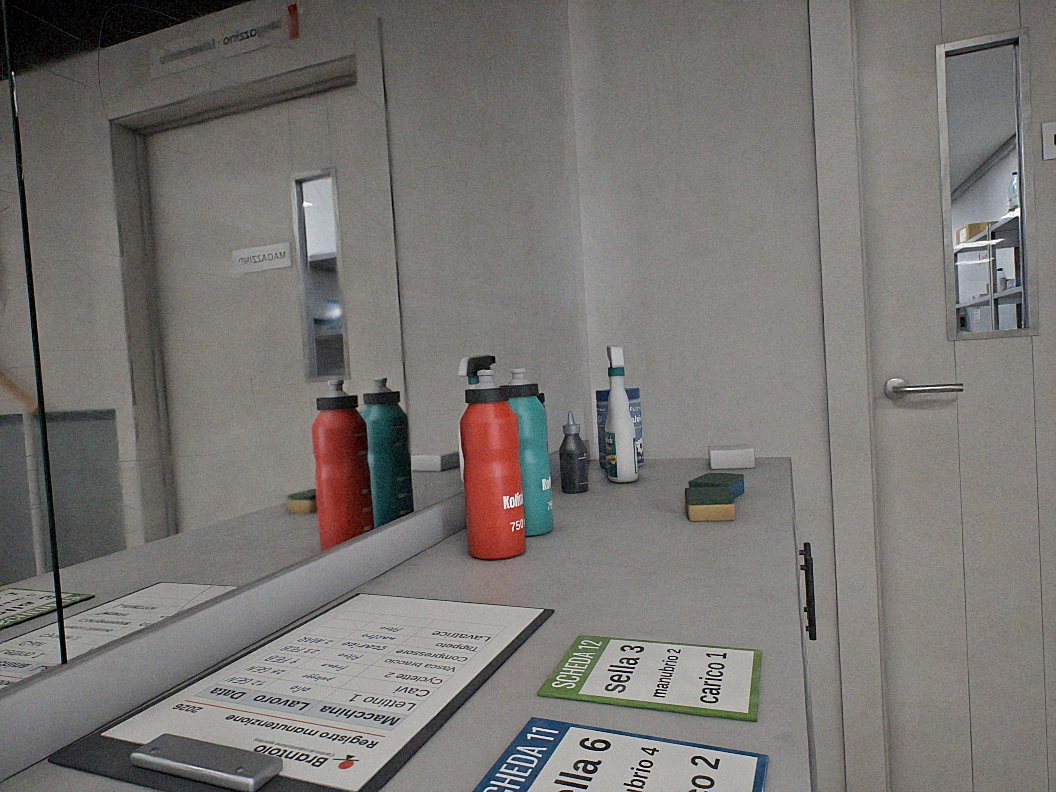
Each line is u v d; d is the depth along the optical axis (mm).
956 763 1603
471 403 835
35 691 428
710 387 1647
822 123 1517
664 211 1663
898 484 1613
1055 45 1459
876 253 1602
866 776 1561
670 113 1644
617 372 1322
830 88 1508
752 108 1578
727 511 946
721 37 1594
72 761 422
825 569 1579
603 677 490
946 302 1556
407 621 625
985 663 1570
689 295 1653
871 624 1540
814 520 1581
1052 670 1525
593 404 1754
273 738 432
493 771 383
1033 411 1510
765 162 1575
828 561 1575
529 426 920
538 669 516
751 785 356
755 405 1613
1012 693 1555
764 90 1567
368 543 773
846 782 1578
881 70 1577
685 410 1672
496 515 819
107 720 472
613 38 1683
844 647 1562
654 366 1693
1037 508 1518
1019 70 1486
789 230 1565
